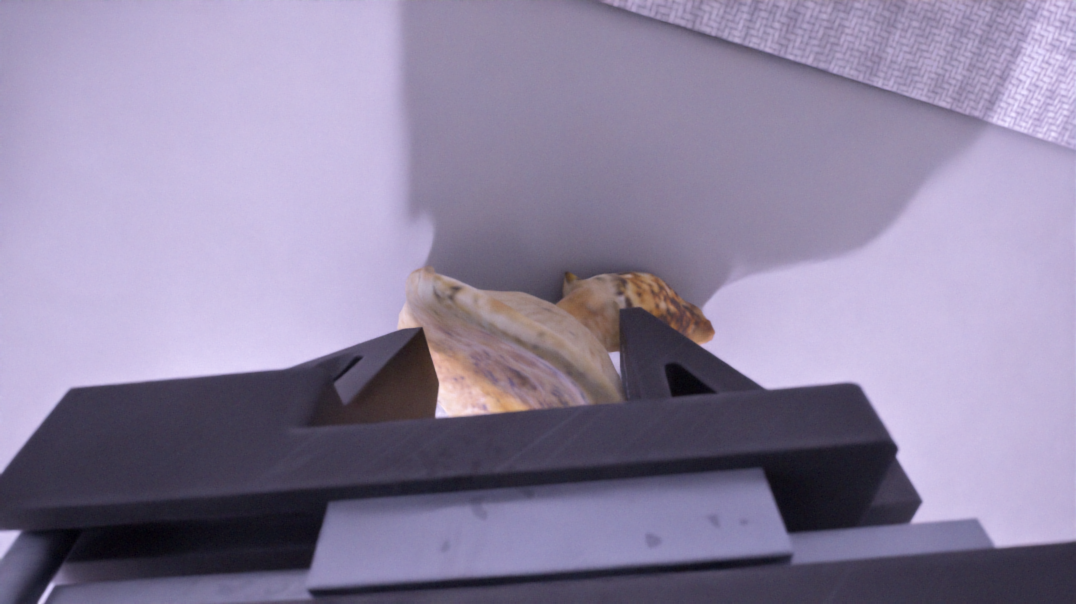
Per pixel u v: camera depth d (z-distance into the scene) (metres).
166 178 0.113
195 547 0.059
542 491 0.052
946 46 0.119
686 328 0.123
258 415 0.059
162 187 0.114
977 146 0.130
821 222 0.133
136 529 0.061
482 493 0.052
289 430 0.057
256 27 0.105
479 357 0.116
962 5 0.116
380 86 0.112
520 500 0.051
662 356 0.096
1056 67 0.123
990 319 0.148
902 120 0.126
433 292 0.092
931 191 0.133
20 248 0.115
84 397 0.064
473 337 0.106
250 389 0.062
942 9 0.116
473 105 0.115
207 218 0.117
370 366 0.085
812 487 0.053
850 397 0.053
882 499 0.071
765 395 0.054
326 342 0.130
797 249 0.134
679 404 0.055
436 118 0.115
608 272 0.131
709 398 0.055
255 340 0.128
